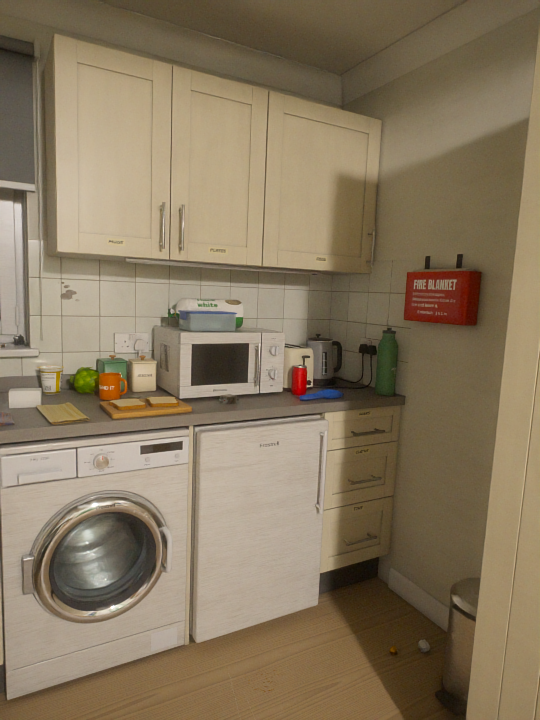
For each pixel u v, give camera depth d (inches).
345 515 85.31
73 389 81.45
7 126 72.78
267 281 97.60
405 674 70.56
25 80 73.21
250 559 74.96
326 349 93.91
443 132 78.29
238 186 78.96
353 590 90.20
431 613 82.64
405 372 87.04
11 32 72.02
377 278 92.65
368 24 76.95
